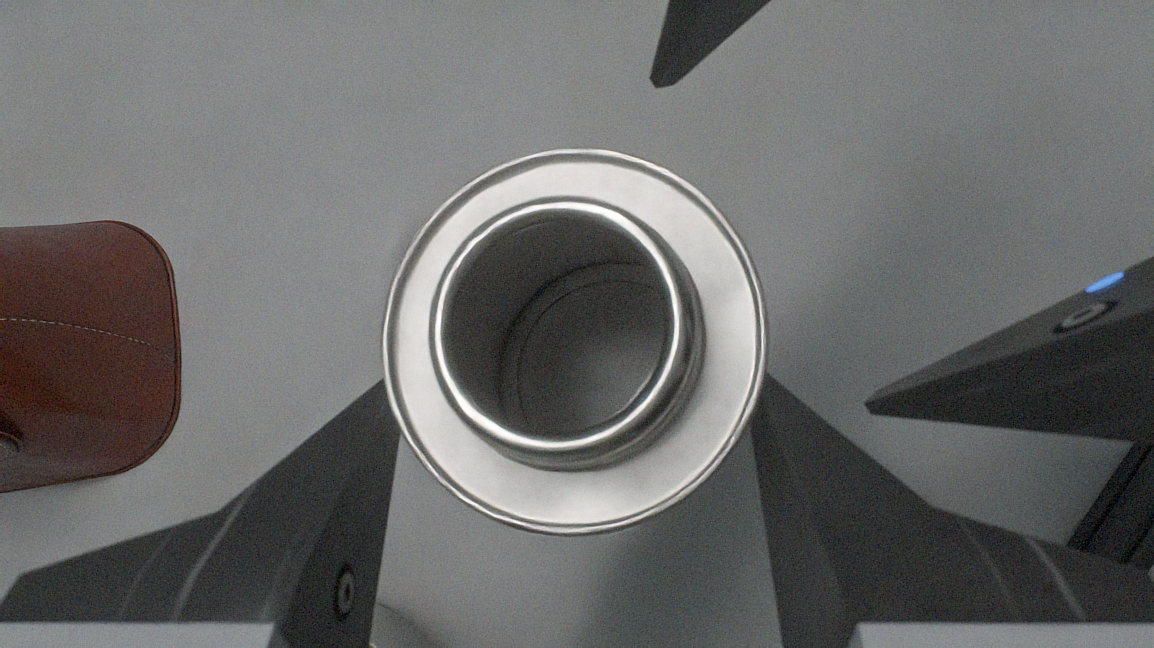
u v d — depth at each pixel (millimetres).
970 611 86
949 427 316
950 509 312
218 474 329
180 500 328
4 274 262
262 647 84
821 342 323
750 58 342
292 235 342
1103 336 92
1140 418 92
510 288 193
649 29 346
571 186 135
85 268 297
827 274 327
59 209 349
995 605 87
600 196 134
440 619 316
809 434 119
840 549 94
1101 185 326
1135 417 93
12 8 364
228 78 354
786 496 113
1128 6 336
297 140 348
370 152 345
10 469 305
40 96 357
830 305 325
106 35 360
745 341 125
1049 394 101
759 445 131
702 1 121
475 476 129
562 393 206
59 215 349
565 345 208
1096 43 335
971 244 326
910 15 341
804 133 336
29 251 280
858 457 112
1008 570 90
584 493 125
